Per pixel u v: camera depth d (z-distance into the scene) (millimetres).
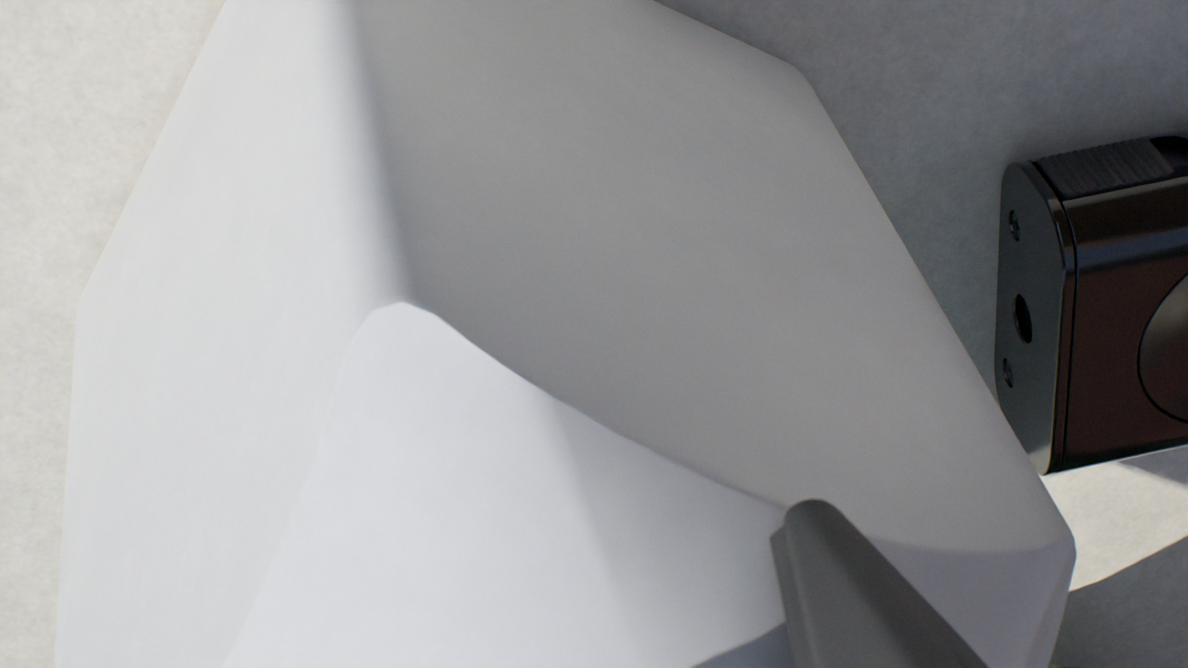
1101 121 155
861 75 148
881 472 94
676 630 81
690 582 82
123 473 113
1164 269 148
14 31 132
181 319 113
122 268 133
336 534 82
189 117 129
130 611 102
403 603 81
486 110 105
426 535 81
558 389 84
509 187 98
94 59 135
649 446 84
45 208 141
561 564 81
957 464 100
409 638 81
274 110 109
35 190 140
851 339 106
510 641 80
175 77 137
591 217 101
